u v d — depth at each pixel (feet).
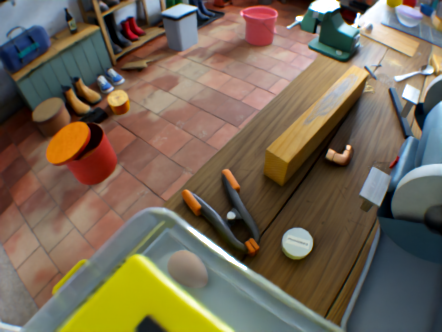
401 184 1.010
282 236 1.365
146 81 7.064
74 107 6.254
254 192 1.528
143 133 5.863
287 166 1.385
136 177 5.155
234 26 8.963
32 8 5.534
